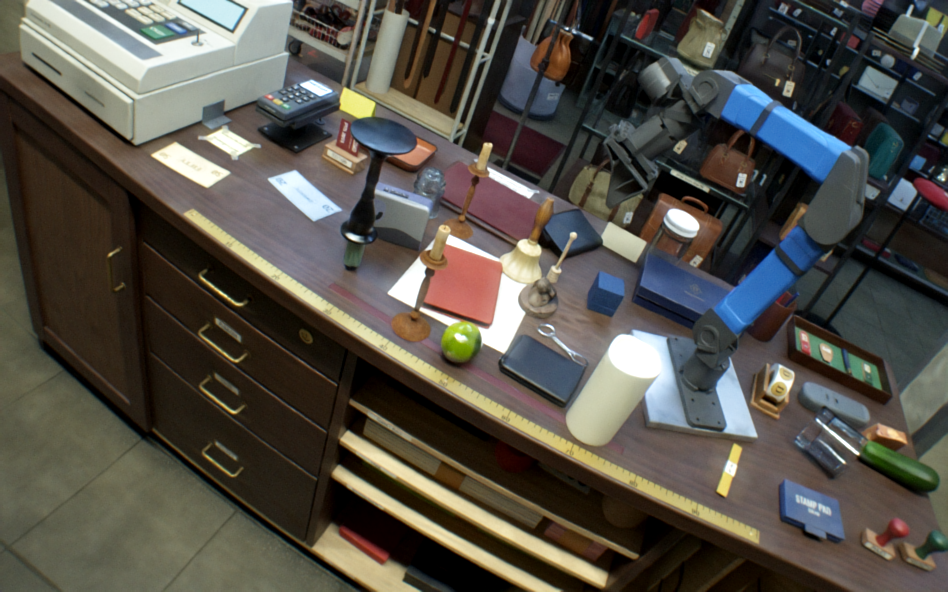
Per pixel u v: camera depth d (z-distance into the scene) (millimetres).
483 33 2760
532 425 766
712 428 835
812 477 820
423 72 2788
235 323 943
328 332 815
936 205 2214
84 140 916
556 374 844
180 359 1074
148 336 1104
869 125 2428
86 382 1379
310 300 823
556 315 990
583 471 733
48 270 1183
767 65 2219
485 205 1191
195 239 867
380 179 1163
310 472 1038
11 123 1021
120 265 1007
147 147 969
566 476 913
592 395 744
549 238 1145
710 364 856
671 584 941
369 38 3269
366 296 874
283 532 1265
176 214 866
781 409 915
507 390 808
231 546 1186
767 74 2223
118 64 913
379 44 2779
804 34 3927
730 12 4283
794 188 2496
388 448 984
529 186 1348
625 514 824
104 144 927
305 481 1055
